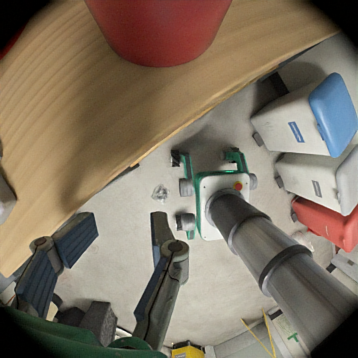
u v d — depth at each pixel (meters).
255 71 0.090
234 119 0.972
